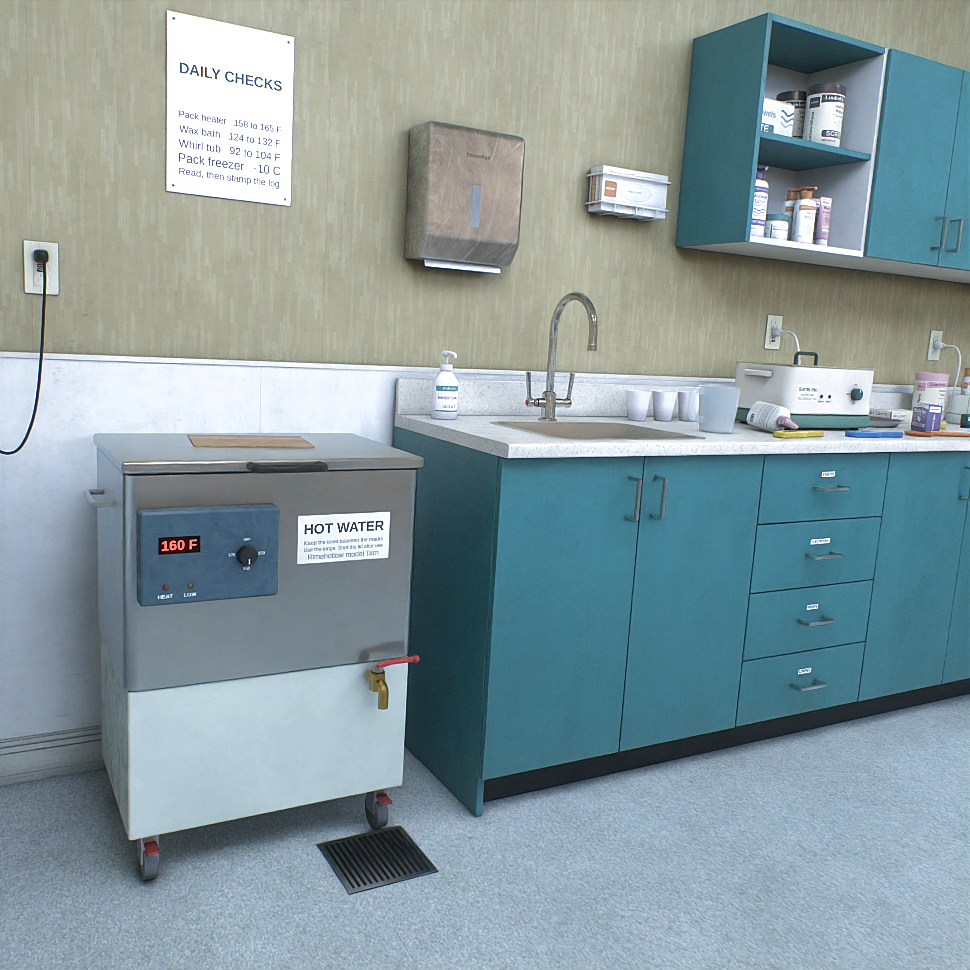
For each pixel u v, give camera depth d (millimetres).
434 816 2203
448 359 2634
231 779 1908
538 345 2771
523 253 2693
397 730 2081
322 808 2209
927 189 3001
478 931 1791
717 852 2121
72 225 2114
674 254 2959
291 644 1915
